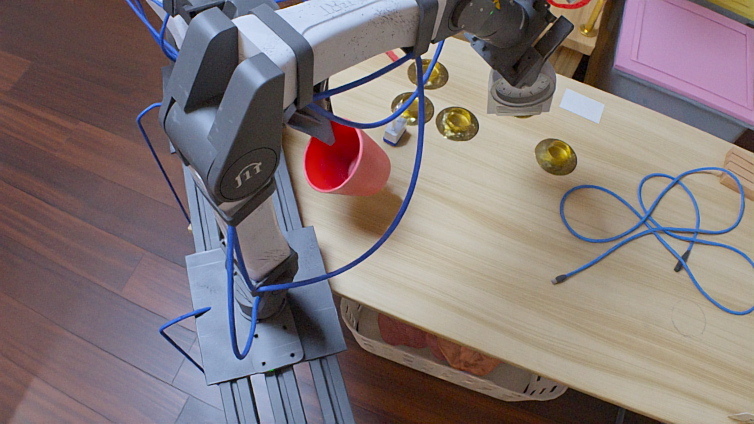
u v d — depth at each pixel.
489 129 0.988
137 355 1.490
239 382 0.733
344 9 0.426
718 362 0.802
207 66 0.404
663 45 1.206
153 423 1.408
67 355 1.478
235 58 0.418
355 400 1.460
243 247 0.570
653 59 1.183
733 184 0.939
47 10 2.110
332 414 0.719
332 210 0.903
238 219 0.490
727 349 0.812
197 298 0.779
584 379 0.789
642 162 0.970
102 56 1.989
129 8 2.111
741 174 0.937
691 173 0.964
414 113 0.981
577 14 1.085
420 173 0.941
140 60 1.981
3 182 1.727
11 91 1.908
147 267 1.611
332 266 0.859
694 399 0.775
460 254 0.875
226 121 0.391
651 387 0.784
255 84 0.367
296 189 0.919
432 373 1.461
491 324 0.824
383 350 1.406
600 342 0.815
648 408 0.769
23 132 1.822
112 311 1.544
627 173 0.957
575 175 0.951
